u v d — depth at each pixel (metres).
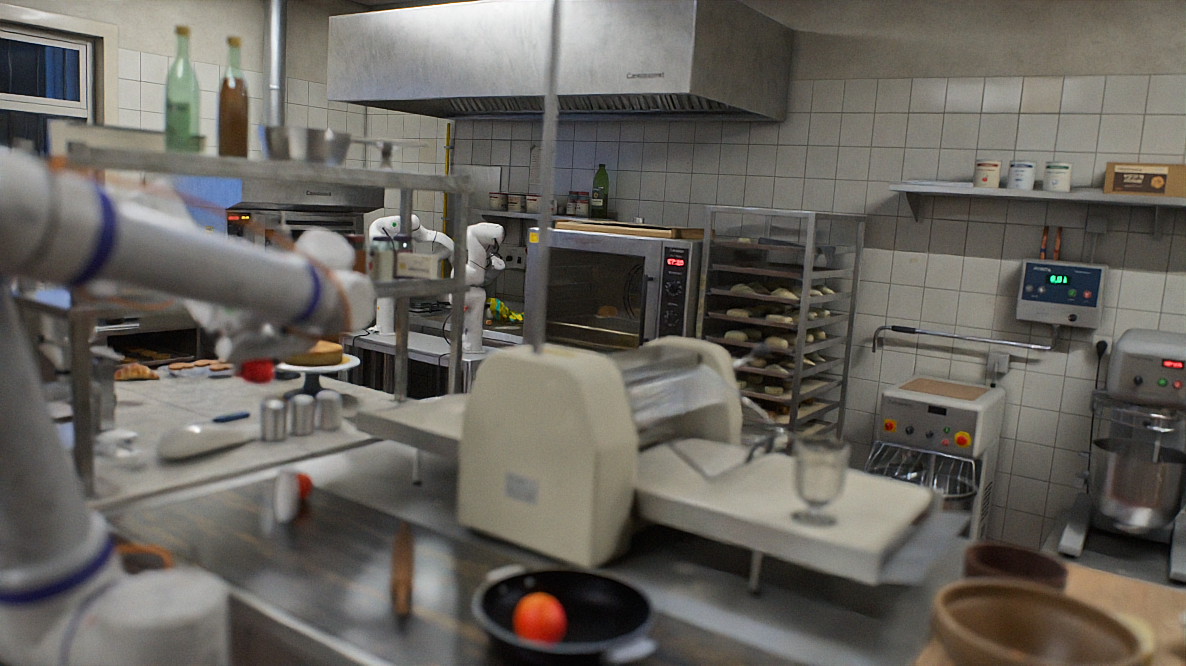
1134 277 3.355
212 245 1.132
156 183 1.594
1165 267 3.293
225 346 1.584
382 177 2.330
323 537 1.692
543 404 1.623
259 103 5.055
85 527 1.143
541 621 1.288
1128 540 3.238
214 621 1.117
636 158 4.581
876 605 1.557
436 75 4.044
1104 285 3.363
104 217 0.959
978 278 3.680
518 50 3.762
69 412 2.441
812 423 4.007
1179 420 3.137
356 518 1.801
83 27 4.195
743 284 3.614
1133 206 3.336
